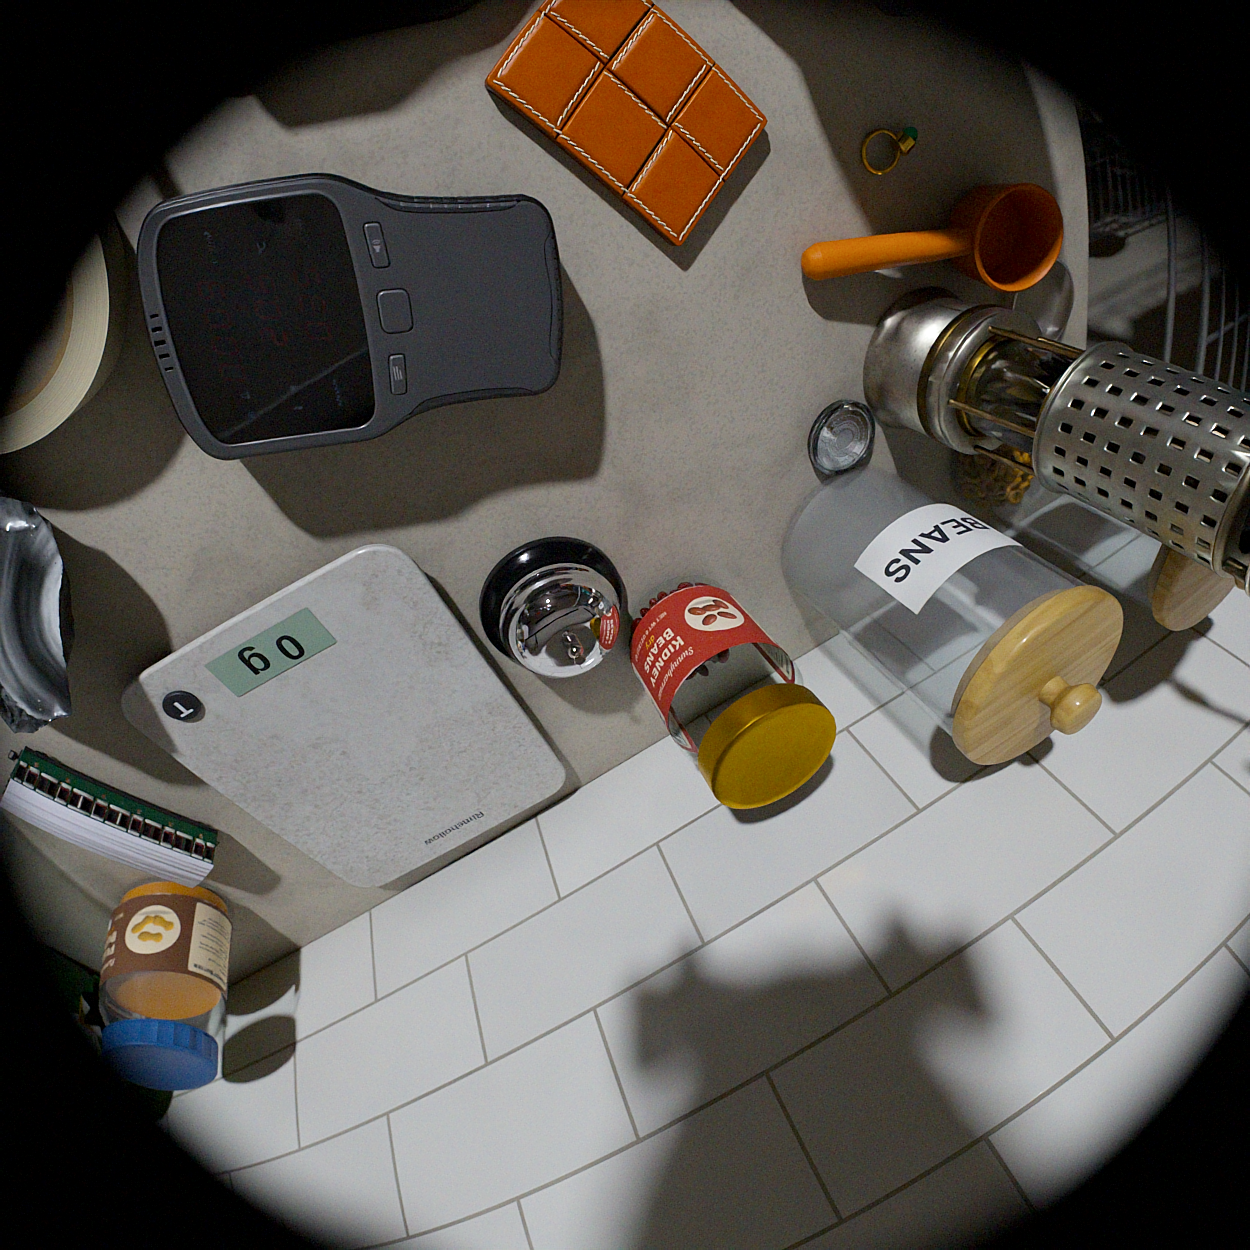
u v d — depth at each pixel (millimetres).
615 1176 274
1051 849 306
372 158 204
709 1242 241
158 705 274
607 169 230
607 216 247
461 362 230
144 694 268
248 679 286
